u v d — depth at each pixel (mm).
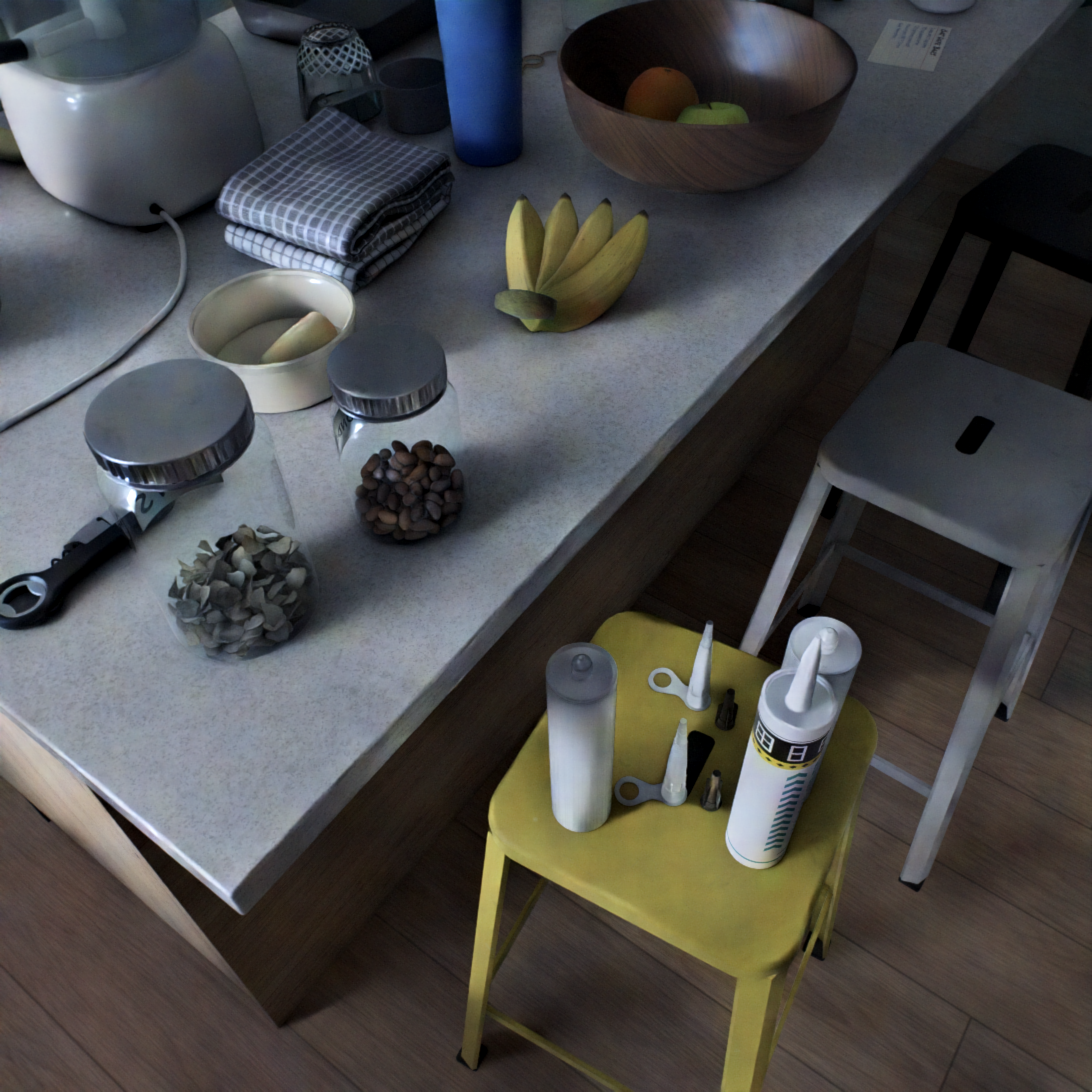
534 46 1208
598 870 801
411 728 618
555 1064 1302
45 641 640
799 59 1009
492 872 884
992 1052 1300
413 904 1444
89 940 1420
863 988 1355
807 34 994
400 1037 1327
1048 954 1379
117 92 861
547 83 1142
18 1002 1367
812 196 971
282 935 1223
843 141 1040
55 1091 1294
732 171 889
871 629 1745
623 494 738
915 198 2662
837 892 1173
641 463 741
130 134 880
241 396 530
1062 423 1131
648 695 907
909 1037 1314
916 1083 1278
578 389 790
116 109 866
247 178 874
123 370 819
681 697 904
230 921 1104
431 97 1041
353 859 1294
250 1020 1345
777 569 1249
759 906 779
